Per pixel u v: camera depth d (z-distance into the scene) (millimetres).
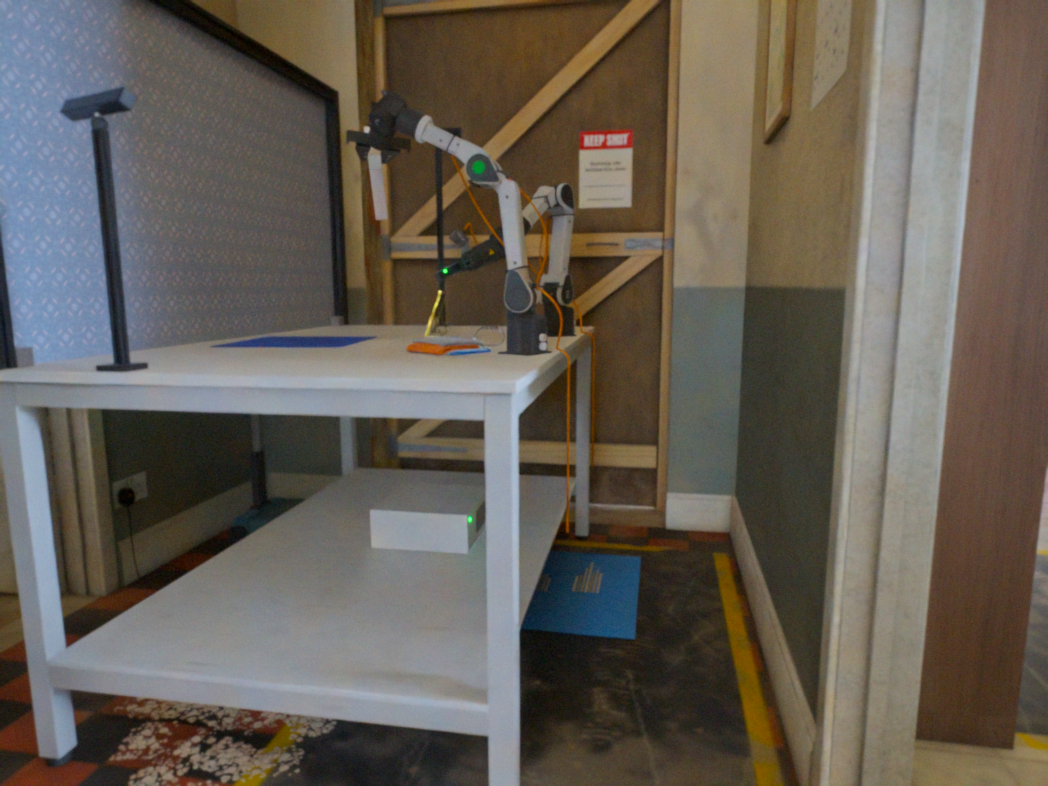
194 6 1794
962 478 1399
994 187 1308
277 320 2307
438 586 1712
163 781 1378
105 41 1559
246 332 2132
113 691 1364
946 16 995
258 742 1497
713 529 2765
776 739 1501
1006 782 1369
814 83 1474
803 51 1613
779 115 1802
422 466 3210
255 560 1878
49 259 1429
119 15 1598
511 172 2926
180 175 1817
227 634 1479
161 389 1240
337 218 2658
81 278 1510
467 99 2913
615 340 2954
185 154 1835
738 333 2645
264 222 2215
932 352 1068
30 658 1387
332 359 1460
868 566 1136
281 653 1401
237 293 2081
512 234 1517
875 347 1082
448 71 2909
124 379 1238
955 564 1427
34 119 1386
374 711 1267
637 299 2911
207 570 1813
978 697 1460
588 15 2773
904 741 1170
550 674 1755
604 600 2156
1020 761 1429
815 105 1458
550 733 1523
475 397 1140
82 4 1495
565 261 2084
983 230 1323
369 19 2865
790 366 1665
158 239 1743
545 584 2273
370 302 2952
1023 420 1361
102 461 2176
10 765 1427
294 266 2408
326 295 2651
